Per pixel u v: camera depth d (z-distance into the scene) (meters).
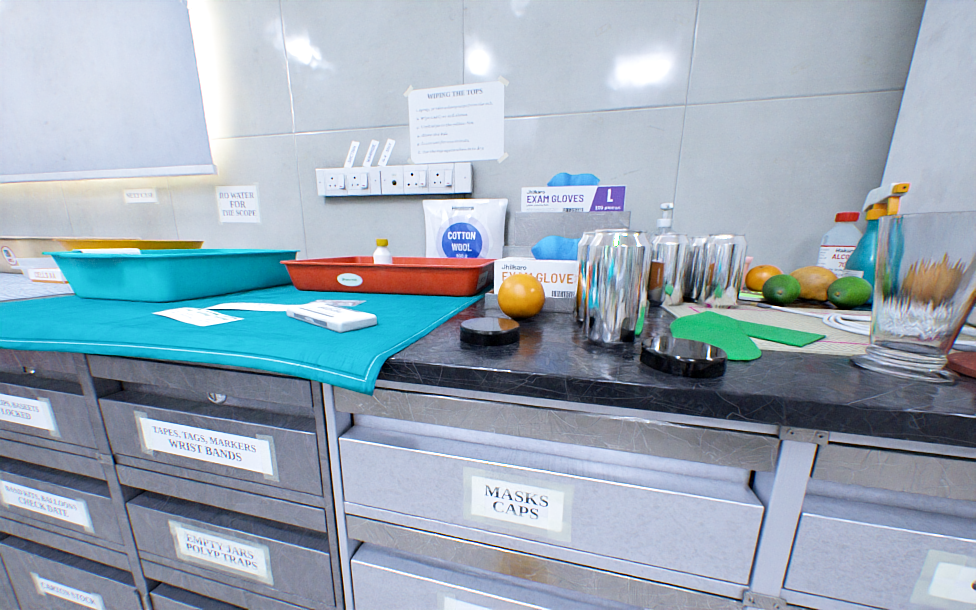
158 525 0.520
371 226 1.154
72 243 0.748
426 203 1.058
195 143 1.177
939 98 0.647
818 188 0.849
